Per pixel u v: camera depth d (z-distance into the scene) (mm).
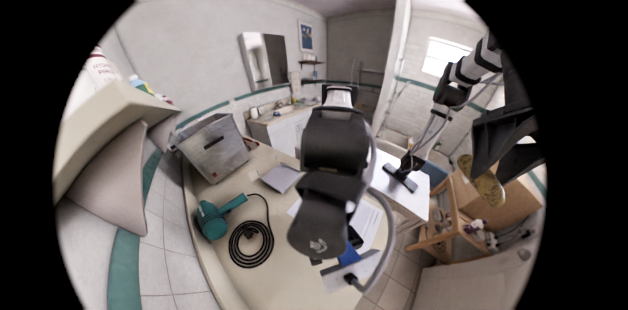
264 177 475
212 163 434
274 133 1263
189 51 462
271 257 294
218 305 156
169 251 154
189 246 228
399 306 583
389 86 952
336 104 140
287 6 612
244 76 983
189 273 163
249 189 468
